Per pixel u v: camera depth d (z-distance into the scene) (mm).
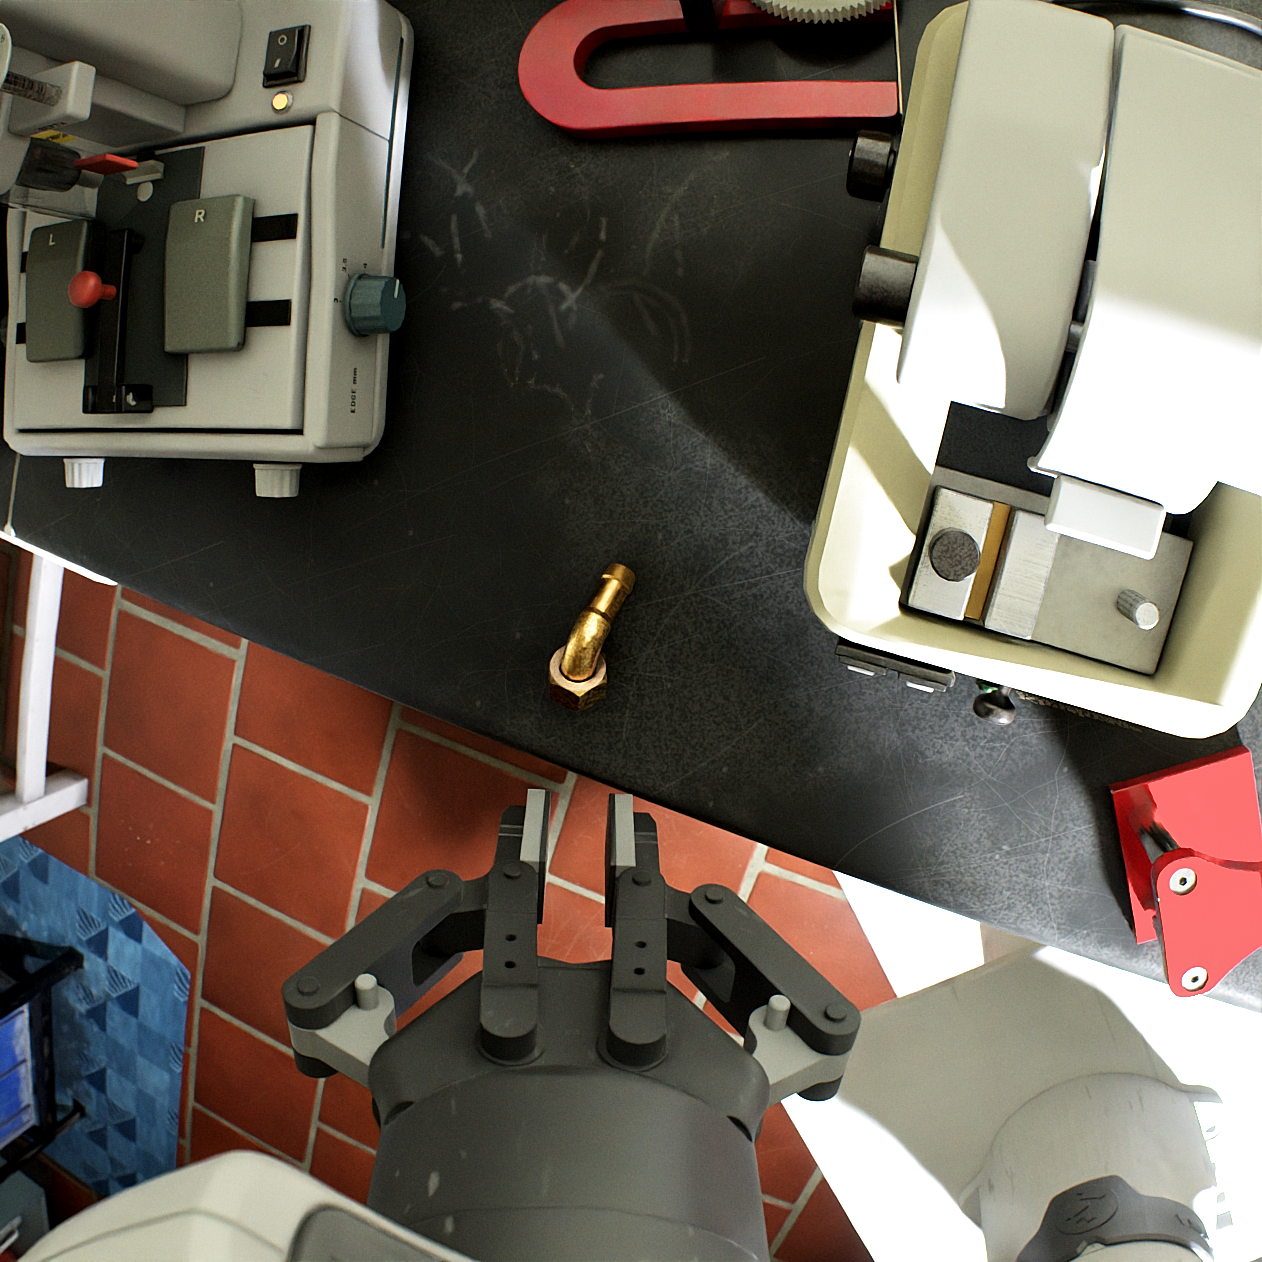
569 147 374
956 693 373
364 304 357
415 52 383
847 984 1259
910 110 254
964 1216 561
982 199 216
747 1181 159
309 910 1483
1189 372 199
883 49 332
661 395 384
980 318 224
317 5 322
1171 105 195
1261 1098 500
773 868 1260
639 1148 148
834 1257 1350
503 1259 126
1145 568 297
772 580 386
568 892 1347
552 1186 138
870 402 283
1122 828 354
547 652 418
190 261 345
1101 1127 490
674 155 364
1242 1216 514
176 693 1479
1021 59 208
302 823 1454
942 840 385
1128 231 200
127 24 272
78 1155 1844
